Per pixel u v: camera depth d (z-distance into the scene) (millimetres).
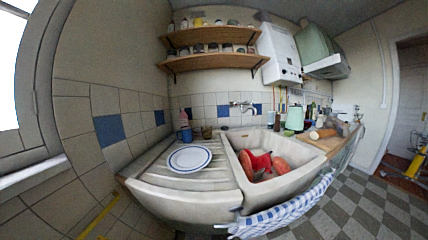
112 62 152
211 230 254
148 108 406
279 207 88
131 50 222
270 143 476
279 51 363
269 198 124
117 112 208
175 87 662
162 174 217
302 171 122
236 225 83
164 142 492
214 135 613
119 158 192
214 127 712
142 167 218
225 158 314
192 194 141
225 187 175
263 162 344
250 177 247
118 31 117
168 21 452
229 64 549
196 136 607
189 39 484
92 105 109
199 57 440
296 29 404
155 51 409
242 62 505
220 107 678
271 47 378
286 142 330
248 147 598
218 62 519
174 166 239
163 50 507
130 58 232
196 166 242
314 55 323
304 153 208
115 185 138
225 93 654
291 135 356
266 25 317
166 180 194
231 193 136
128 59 223
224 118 694
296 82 410
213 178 212
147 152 350
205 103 675
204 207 127
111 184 125
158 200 133
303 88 594
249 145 595
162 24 385
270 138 479
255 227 84
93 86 104
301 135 306
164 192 138
